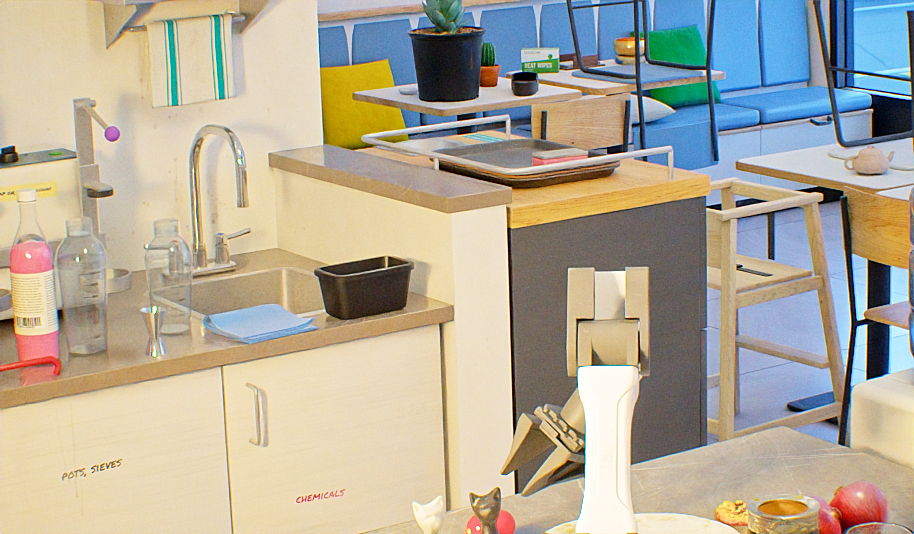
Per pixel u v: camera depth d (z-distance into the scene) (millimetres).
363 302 3868
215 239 4277
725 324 5665
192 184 4222
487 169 4065
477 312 3982
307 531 3875
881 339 6237
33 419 3537
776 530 2459
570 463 2639
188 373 3688
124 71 4233
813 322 7349
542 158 4258
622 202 4137
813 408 5889
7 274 3867
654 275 4216
